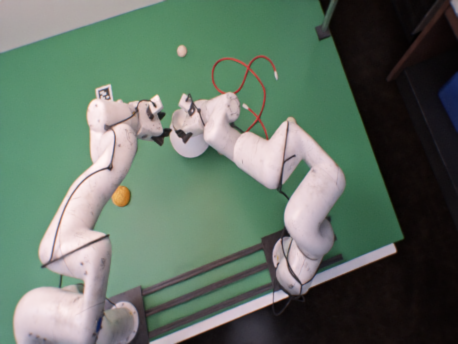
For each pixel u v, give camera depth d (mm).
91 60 1463
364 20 2334
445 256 1933
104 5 1449
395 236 1267
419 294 1882
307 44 1477
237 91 1415
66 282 1232
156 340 1184
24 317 615
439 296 1879
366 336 1829
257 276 1234
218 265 1224
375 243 1261
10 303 1214
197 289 1223
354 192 1310
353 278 1905
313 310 1864
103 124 808
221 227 1279
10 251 1260
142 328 1167
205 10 1524
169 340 1184
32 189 1320
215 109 925
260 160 706
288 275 812
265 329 1841
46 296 633
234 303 1191
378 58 2258
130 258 1252
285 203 1301
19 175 1334
